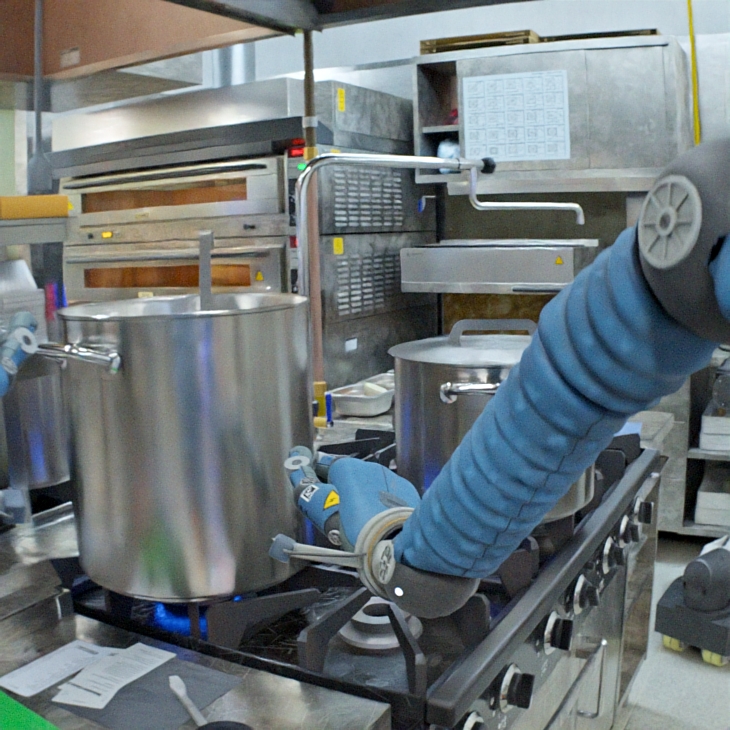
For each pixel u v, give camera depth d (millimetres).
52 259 4561
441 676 1002
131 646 1068
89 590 1320
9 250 8057
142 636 1101
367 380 2597
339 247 3664
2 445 1491
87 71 2619
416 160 2235
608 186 3673
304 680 995
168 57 2491
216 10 1993
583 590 1430
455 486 622
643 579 2276
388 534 792
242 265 4754
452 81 4366
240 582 1093
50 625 1126
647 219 425
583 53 3632
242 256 3637
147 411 1038
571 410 524
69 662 1018
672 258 405
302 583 1226
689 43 3769
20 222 1272
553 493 591
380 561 741
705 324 413
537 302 4114
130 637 1097
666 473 3462
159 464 1047
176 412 1039
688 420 3388
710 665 2632
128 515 1065
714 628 2581
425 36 4414
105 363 1024
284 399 1116
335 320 3668
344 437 2160
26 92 3354
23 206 1292
